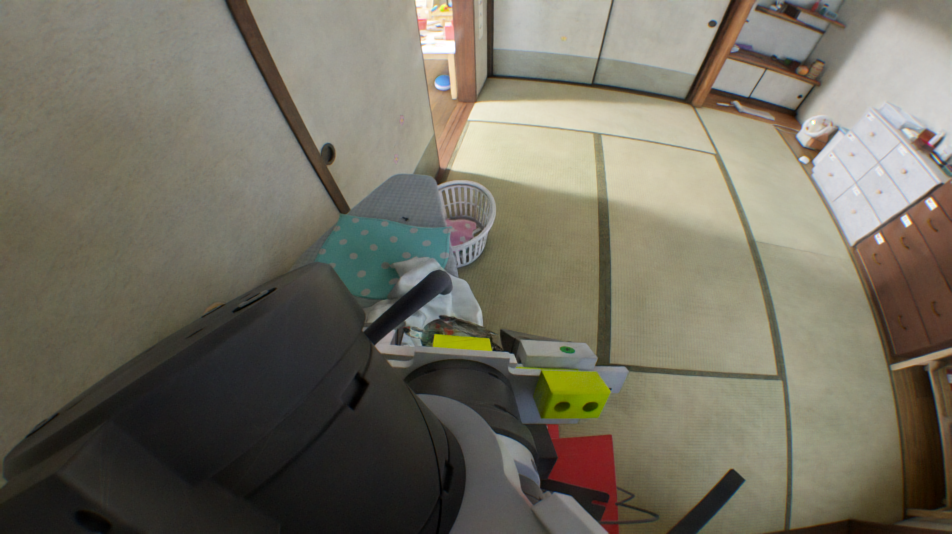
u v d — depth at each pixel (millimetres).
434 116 2259
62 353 239
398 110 1165
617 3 1834
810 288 1491
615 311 1440
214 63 365
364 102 909
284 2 464
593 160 1980
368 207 725
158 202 356
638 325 1403
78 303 261
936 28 867
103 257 289
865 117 1419
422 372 148
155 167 336
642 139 2126
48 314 223
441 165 1950
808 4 1721
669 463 1090
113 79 234
